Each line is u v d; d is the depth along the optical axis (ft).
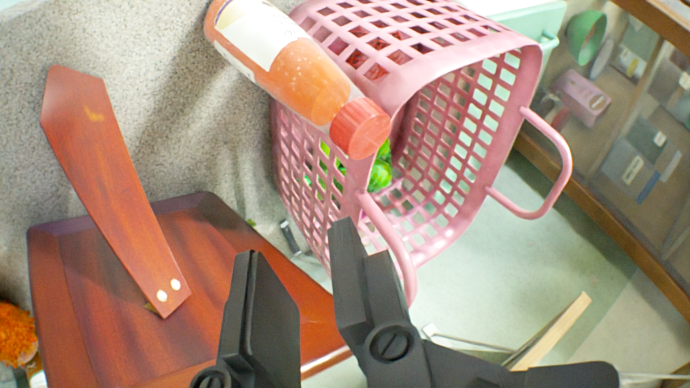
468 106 1.611
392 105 0.919
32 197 1.085
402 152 2.054
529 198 2.703
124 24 0.970
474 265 2.317
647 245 2.024
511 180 2.814
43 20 0.814
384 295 0.320
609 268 2.292
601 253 2.380
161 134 1.272
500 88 1.872
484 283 2.232
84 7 0.868
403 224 2.506
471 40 1.057
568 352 1.897
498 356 1.911
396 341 0.264
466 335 2.004
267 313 0.355
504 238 2.459
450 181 1.866
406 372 0.235
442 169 1.882
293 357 0.367
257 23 0.954
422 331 2.021
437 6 1.240
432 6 1.237
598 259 2.346
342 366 1.873
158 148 1.298
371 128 0.803
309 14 1.204
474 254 2.371
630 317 2.019
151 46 1.062
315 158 1.260
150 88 1.145
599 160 2.264
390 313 0.303
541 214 1.482
